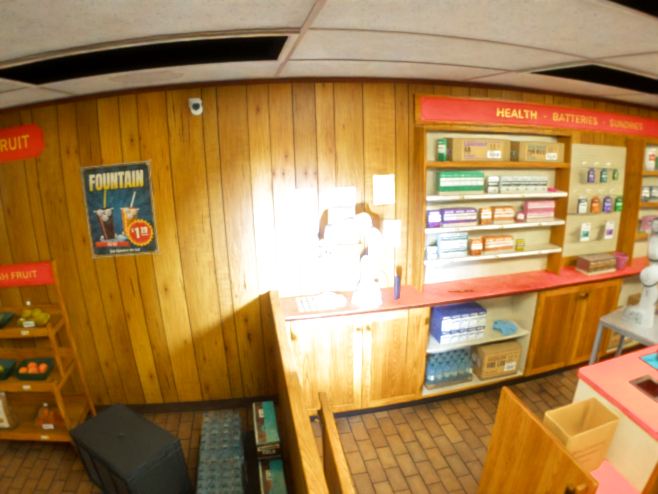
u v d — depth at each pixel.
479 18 1.060
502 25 1.111
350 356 2.718
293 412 1.560
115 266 2.616
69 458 2.395
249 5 0.968
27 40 0.946
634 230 3.022
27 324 2.358
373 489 2.235
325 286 2.893
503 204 2.936
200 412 2.998
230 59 1.682
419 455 2.487
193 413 2.984
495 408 2.874
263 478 2.076
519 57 1.614
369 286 2.737
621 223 3.171
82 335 2.705
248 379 3.003
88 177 2.428
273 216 2.701
